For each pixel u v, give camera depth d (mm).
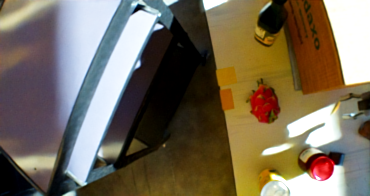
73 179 594
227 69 607
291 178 556
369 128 493
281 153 566
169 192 1524
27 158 538
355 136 515
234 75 602
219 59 614
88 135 588
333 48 306
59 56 515
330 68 333
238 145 594
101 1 491
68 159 541
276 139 571
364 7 281
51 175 507
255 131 585
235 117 599
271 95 519
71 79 502
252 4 596
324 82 370
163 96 1350
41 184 523
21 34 562
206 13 628
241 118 595
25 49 553
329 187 527
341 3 291
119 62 571
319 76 390
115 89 571
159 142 1358
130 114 879
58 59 516
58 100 510
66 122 502
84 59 494
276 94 575
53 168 505
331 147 532
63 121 504
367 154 503
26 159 539
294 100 563
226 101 605
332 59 318
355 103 519
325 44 333
